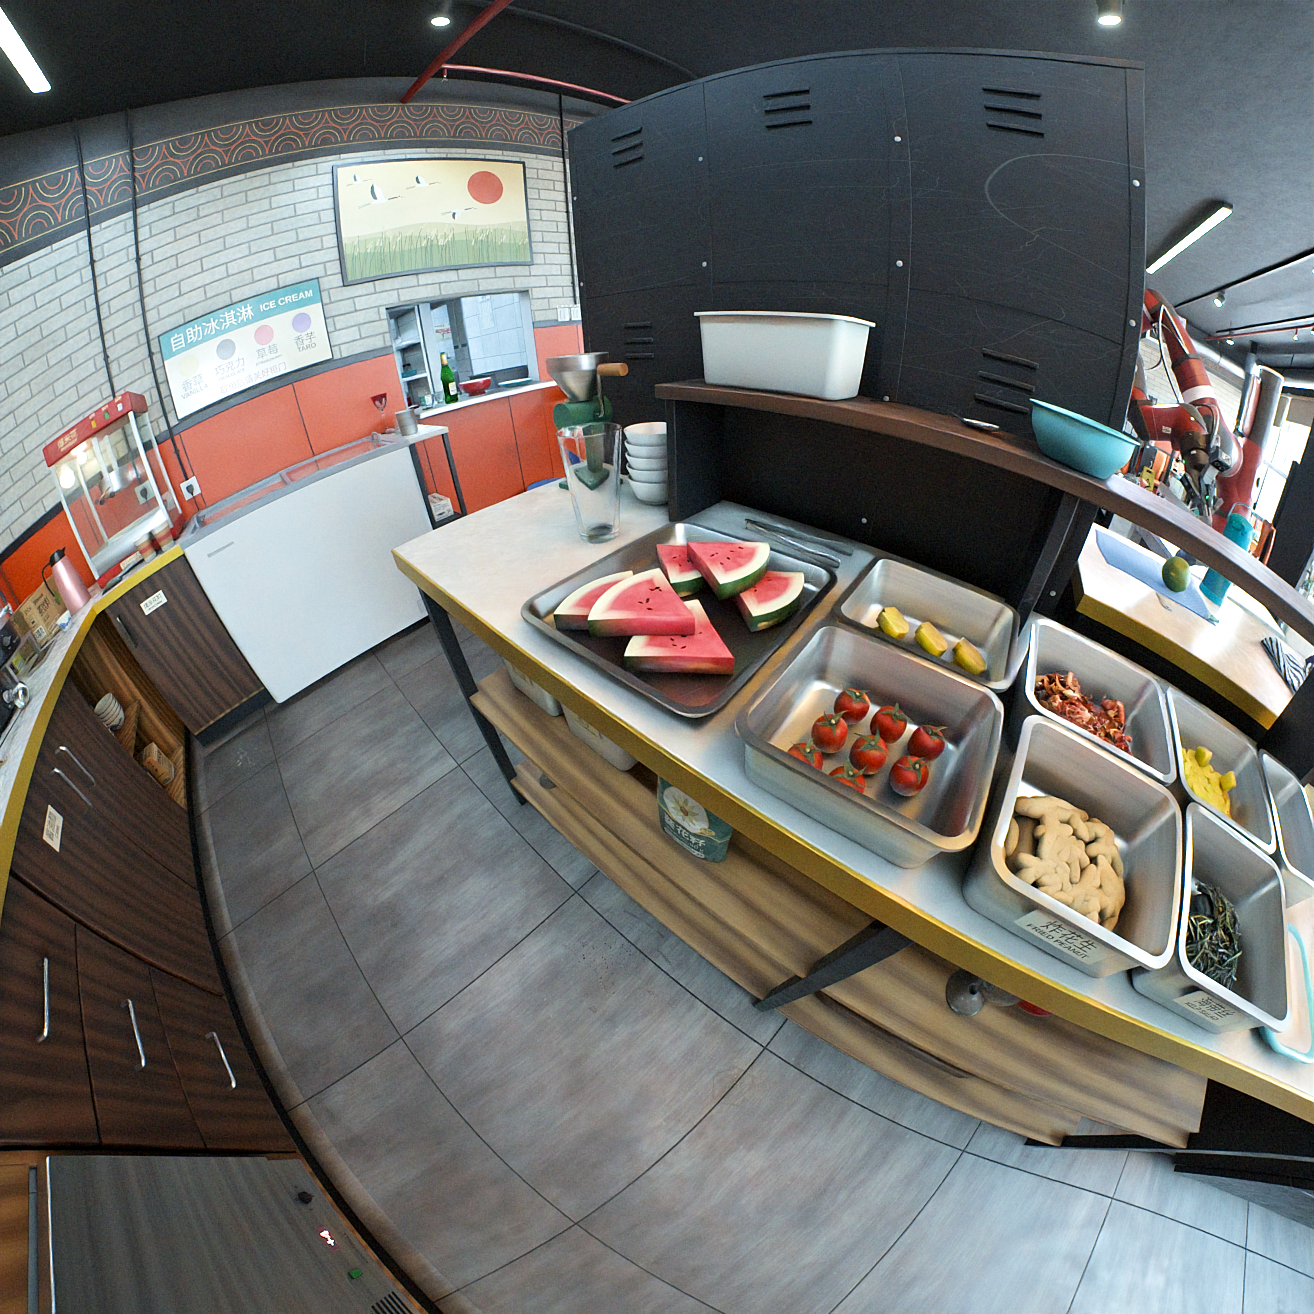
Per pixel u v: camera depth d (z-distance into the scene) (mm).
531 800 1090
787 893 572
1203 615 369
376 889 996
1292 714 151
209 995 510
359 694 1616
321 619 1559
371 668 1743
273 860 1019
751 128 345
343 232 1201
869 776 314
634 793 727
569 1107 607
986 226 272
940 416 419
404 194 1273
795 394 457
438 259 1623
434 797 1246
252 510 1178
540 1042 725
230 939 780
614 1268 270
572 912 979
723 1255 292
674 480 642
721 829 547
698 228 506
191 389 1070
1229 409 1944
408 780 1294
